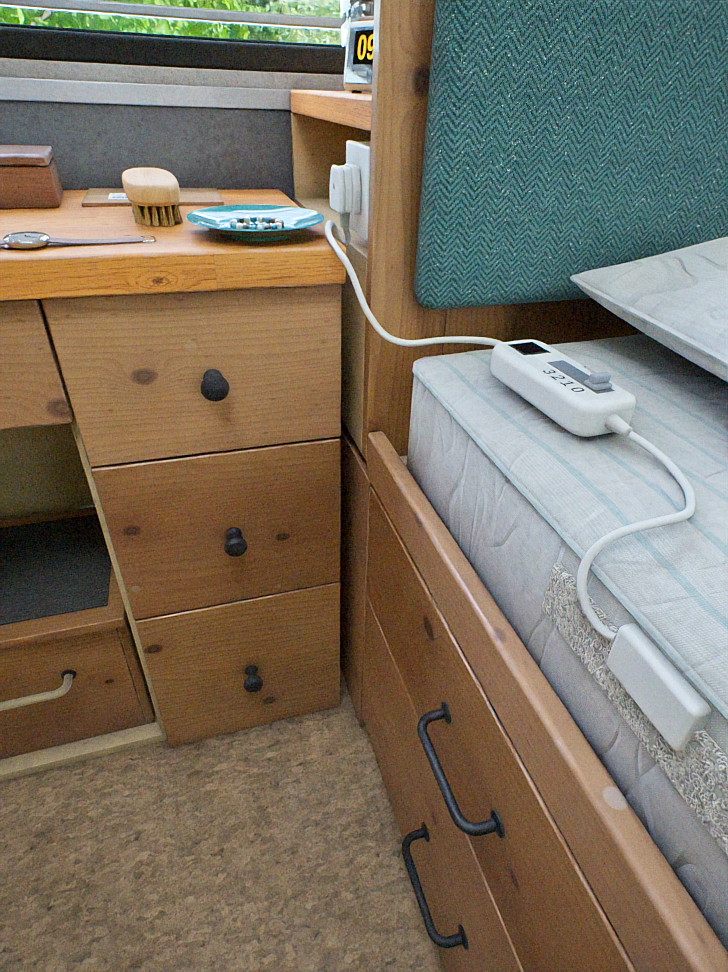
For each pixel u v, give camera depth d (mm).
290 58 852
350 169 604
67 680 893
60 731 973
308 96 764
